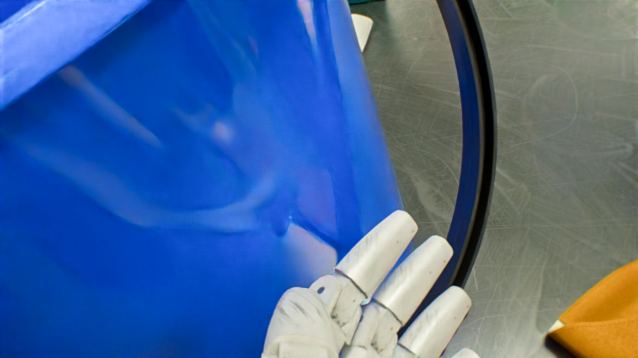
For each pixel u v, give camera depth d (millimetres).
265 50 128
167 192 122
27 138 96
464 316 172
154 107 109
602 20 406
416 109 420
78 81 96
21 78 76
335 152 170
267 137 138
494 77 410
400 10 527
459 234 219
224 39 115
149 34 101
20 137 95
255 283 162
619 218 295
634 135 327
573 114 356
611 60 375
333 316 144
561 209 312
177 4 103
